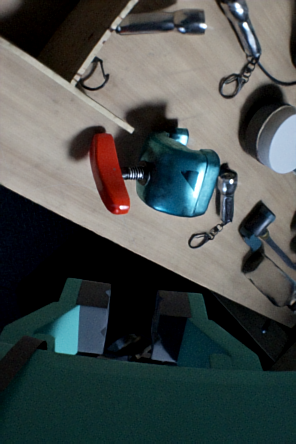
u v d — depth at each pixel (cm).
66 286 11.7
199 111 32.8
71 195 31.2
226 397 7.1
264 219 43.3
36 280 138.1
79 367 7.4
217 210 41.2
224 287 50.6
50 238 138.2
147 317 194.7
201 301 12.1
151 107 30.2
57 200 30.7
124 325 110.8
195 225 40.8
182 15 23.0
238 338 264.5
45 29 22.6
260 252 50.3
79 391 6.7
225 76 32.0
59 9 22.2
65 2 22.1
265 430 6.3
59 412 6.2
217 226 42.7
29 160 27.6
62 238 140.9
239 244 46.8
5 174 27.2
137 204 35.2
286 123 32.7
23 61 23.2
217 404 6.9
